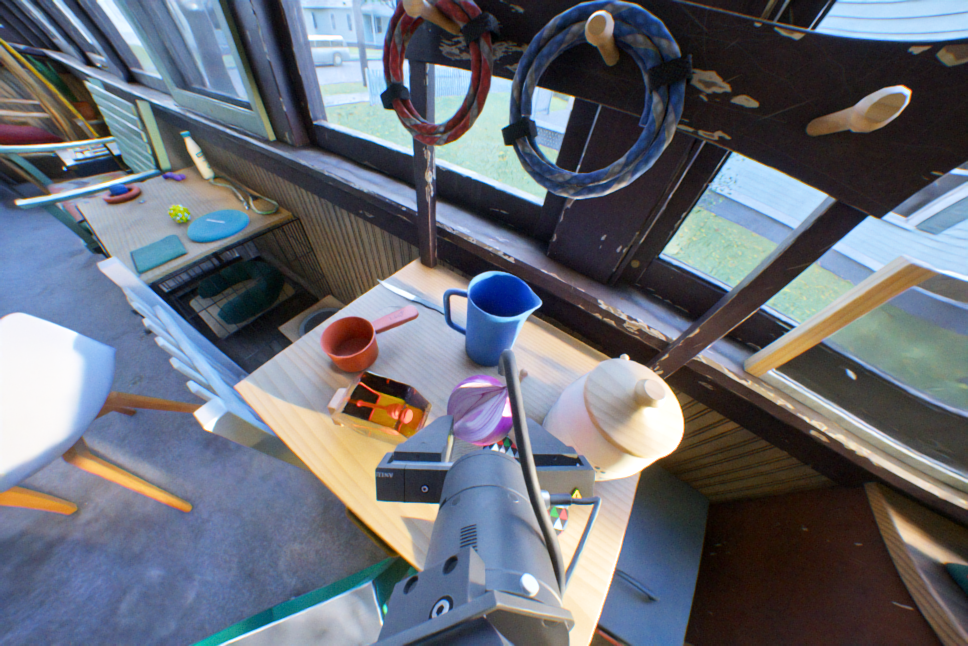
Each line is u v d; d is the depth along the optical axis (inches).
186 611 26.49
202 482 35.62
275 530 33.77
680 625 17.88
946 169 5.70
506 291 17.26
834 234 8.25
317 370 16.78
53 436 19.28
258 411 14.62
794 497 20.49
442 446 7.29
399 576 17.90
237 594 28.57
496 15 9.44
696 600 23.20
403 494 6.56
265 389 15.49
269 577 30.36
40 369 17.74
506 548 3.59
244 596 28.60
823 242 8.60
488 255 21.78
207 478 36.08
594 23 6.37
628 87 8.89
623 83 8.89
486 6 9.38
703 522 23.11
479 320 14.67
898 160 6.02
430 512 12.78
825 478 18.32
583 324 22.83
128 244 30.30
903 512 13.95
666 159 13.04
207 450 38.44
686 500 24.34
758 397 15.84
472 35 8.93
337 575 31.81
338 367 17.13
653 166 13.58
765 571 19.06
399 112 12.33
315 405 15.36
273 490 36.81
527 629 2.99
